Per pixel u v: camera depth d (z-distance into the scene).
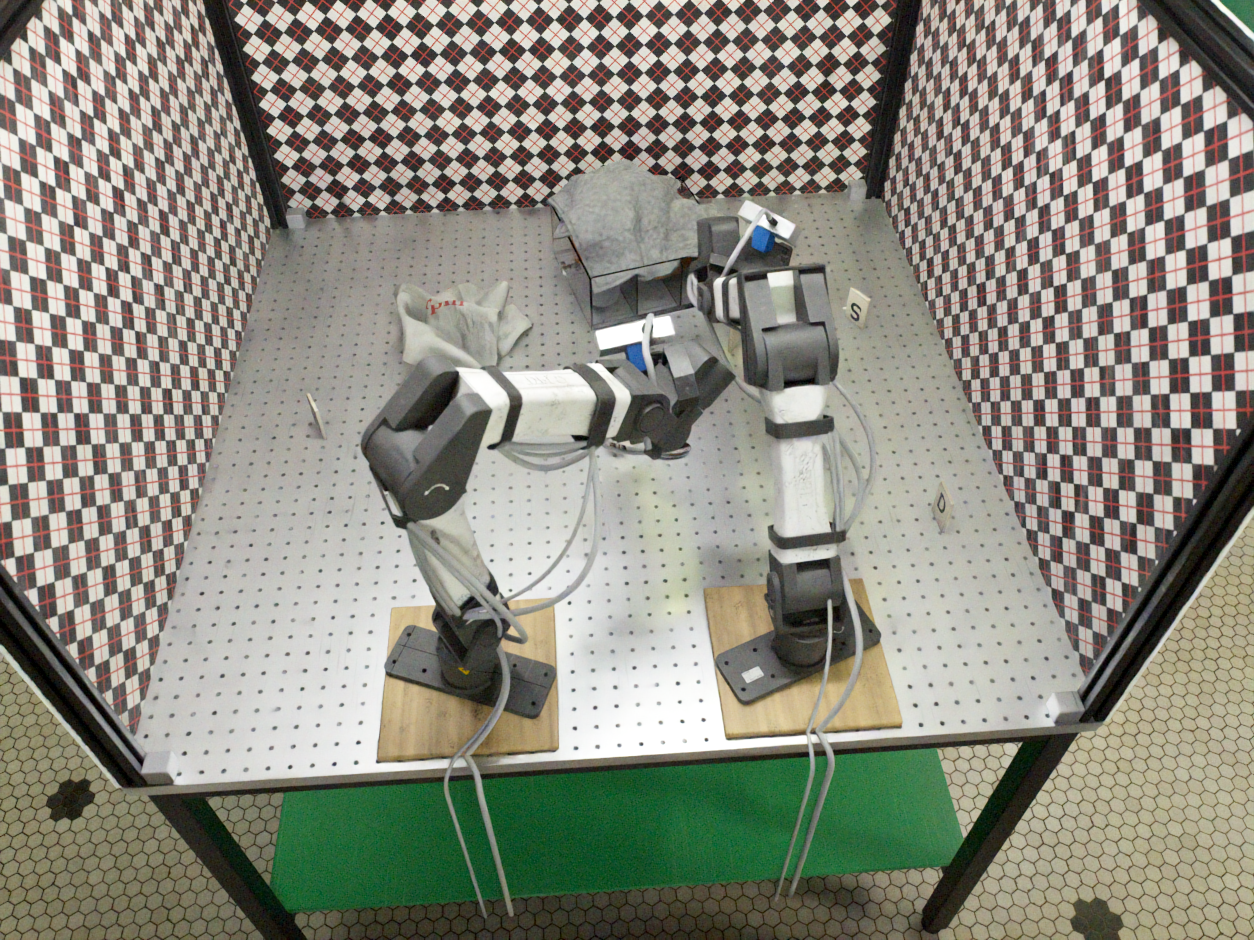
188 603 1.314
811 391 1.095
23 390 0.990
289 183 1.833
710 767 1.725
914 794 1.687
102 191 1.185
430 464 0.891
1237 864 1.826
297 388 1.582
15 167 0.998
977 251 1.470
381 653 1.260
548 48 1.681
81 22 1.154
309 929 1.778
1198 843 1.853
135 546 1.220
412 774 1.164
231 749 1.176
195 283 1.466
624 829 1.655
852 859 1.616
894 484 1.432
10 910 1.805
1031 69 1.266
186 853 1.871
